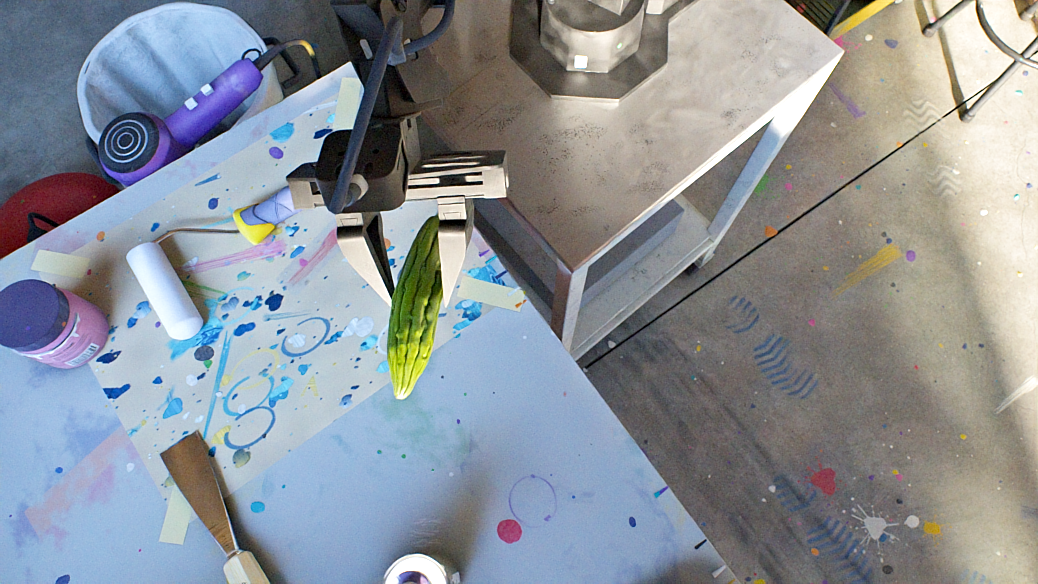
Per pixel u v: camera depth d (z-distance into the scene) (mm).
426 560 567
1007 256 1681
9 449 716
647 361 1612
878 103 1820
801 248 1695
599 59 884
